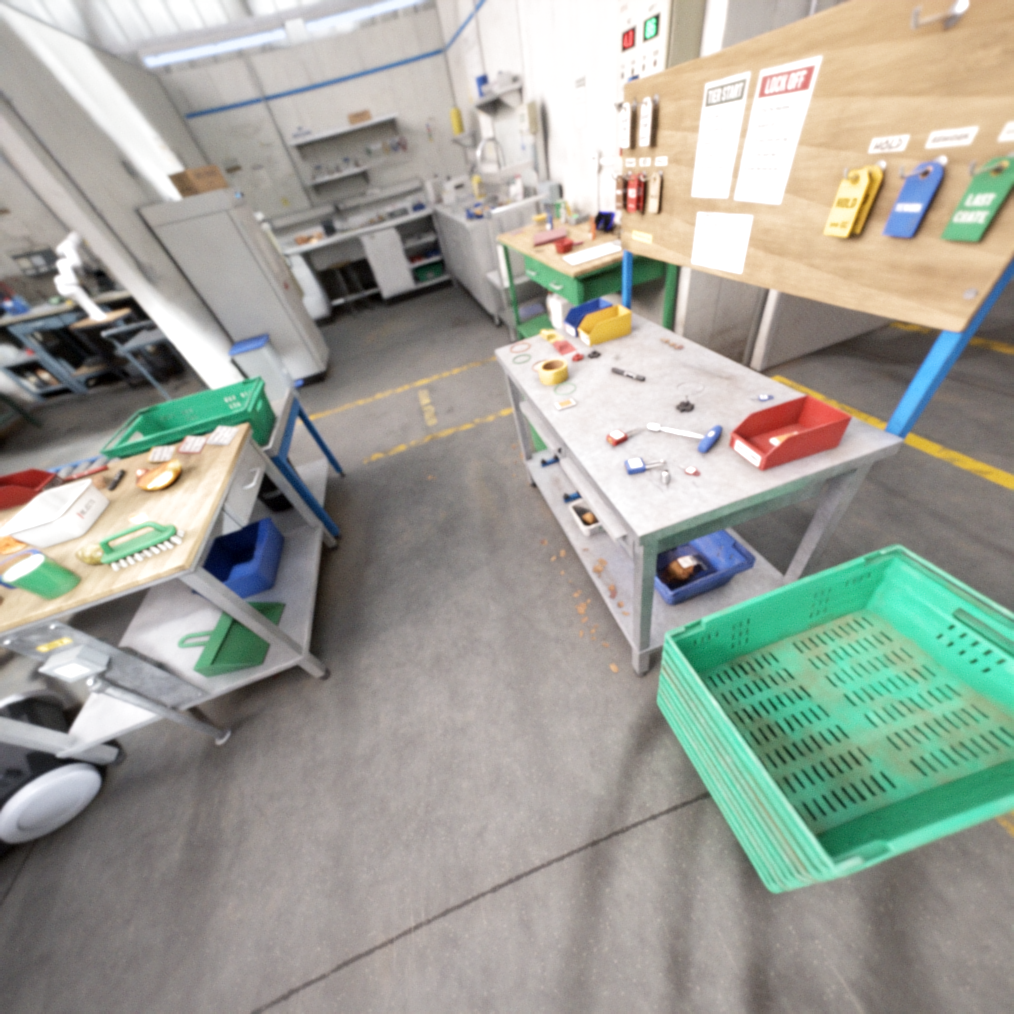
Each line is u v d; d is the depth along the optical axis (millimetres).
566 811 1161
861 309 845
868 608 1037
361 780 1334
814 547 1106
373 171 5267
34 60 2711
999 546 1466
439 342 4224
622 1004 924
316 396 3843
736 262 1088
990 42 612
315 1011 1019
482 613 1686
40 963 1220
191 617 1766
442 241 5456
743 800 837
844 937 932
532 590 1715
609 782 1187
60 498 1372
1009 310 2427
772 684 957
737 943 949
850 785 815
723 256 1122
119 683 1301
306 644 1539
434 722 1410
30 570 1028
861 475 934
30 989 1188
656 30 1670
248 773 1435
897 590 969
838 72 772
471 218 3679
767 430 952
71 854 1394
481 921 1050
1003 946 900
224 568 1893
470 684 1478
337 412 3483
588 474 1010
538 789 1210
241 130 4787
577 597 1644
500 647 1557
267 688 1656
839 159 805
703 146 1079
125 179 3097
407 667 1583
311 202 5274
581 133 2662
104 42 4309
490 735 1341
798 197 893
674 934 973
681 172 1175
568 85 2643
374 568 2016
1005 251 648
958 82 645
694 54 1689
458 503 2246
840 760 843
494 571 1835
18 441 4481
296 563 1873
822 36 781
